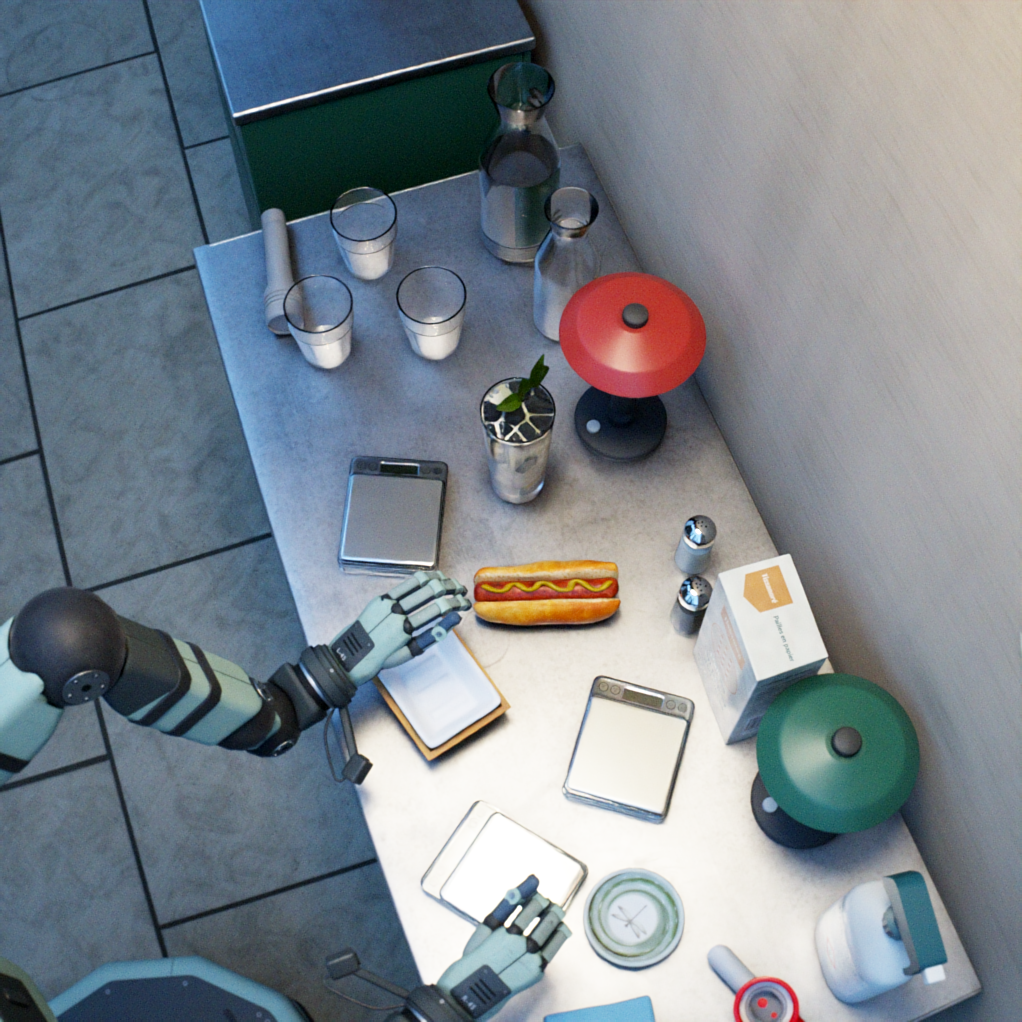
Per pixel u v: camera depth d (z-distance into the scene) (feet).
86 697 3.294
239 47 5.589
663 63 4.566
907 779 3.880
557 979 4.118
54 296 8.672
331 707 4.175
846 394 3.943
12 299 8.645
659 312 4.558
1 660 3.253
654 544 4.898
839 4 3.270
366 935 6.858
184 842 7.020
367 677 4.193
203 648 7.582
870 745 3.866
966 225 3.024
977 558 3.440
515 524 4.899
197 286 8.785
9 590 7.647
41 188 9.097
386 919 6.910
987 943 4.052
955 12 2.794
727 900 4.282
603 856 4.330
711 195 4.513
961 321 3.176
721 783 4.479
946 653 3.781
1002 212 2.864
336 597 4.711
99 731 7.287
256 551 7.905
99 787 7.124
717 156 4.356
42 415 8.234
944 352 3.301
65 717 7.307
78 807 7.056
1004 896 3.835
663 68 4.581
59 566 7.751
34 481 8.006
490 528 4.884
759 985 4.007
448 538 4.853
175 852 6.988
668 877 4.308
